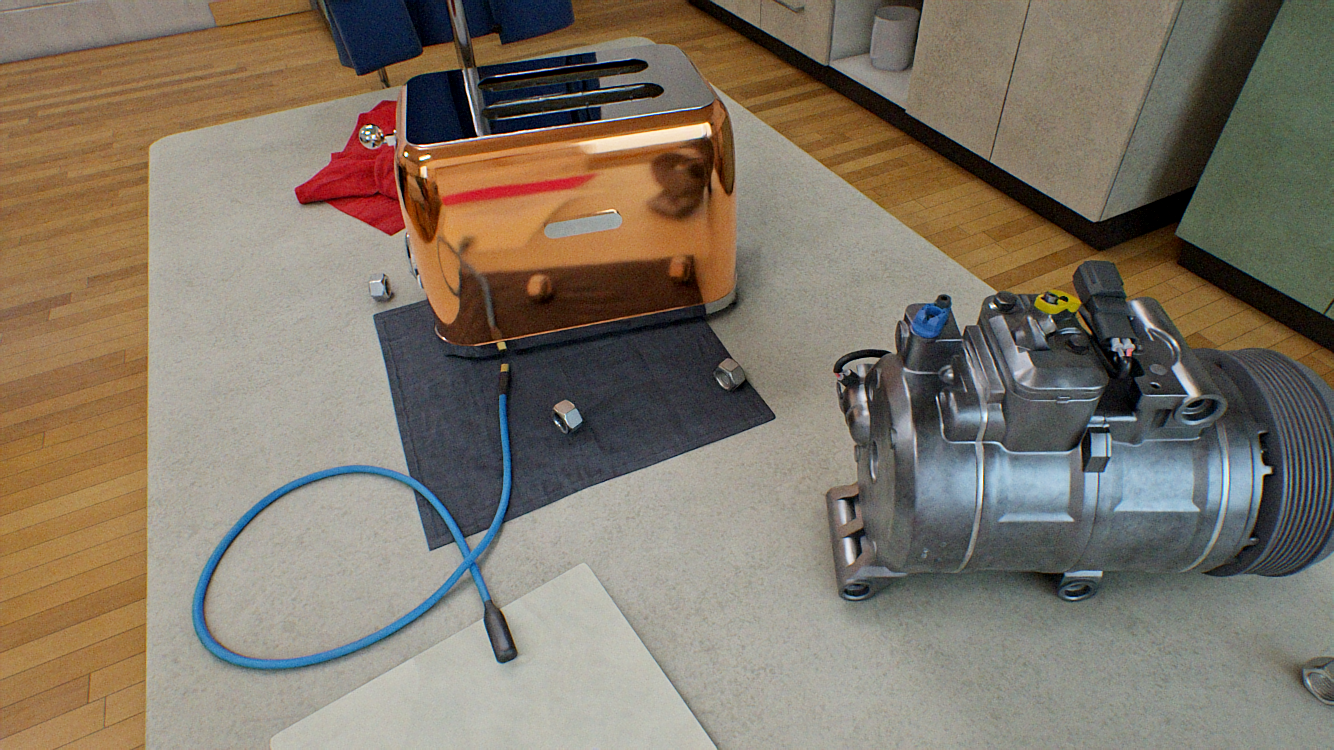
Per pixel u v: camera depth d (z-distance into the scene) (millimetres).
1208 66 1800
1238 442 411
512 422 651
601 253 661
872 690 474
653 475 606
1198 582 520
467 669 493
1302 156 1618
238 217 915
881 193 2332
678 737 456
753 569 541
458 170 592
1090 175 1941
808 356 701
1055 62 1924
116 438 1687
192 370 715
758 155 982
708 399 664
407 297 787
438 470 615
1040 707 463
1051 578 527
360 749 458
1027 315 401
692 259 687
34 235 2320
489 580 541
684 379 683
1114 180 1907
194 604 528
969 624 504
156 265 846
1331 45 1512
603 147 609
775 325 735
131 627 1349
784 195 908
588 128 605
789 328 731
